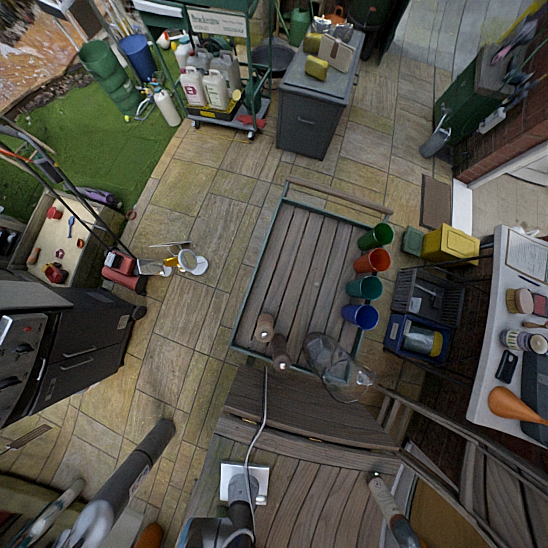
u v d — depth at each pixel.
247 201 1.428
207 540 0.307
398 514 0.354
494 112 1.061
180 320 1.287
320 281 0.528
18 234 1.199
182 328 1.278
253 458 0.500
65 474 1.077
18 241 1.191
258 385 0.760
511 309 0.550
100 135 1.596
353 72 0.991
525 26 1.127
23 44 1.738
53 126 1.636
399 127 1.562
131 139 1.572
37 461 1.093
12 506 1.016
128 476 0.683
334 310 0.515
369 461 0.489
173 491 1.067
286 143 1.417
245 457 0.499
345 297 0.520
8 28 1.713
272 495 0.473
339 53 0.886
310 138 1.291
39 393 0.605
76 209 1.290
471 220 1.406
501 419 0.498
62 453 1.101
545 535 0.508
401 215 1.409
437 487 0.660
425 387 1.171
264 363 1.239
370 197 1.434
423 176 1.466
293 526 0.458
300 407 0.678
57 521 0.997
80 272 1.143
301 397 0.763
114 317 1.003
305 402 0.731
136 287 1.209
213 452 0.501
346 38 0.982
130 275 1.221
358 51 1.033
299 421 0.585
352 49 0.846
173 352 1.251
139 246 1.377
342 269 0.537
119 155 1.543
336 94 0.932
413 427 1.108
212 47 1.186
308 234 0.550
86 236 1.248
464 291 1.109
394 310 1.281
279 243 0.547
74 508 1.007
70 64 1.710
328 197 1.433
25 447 1.109
